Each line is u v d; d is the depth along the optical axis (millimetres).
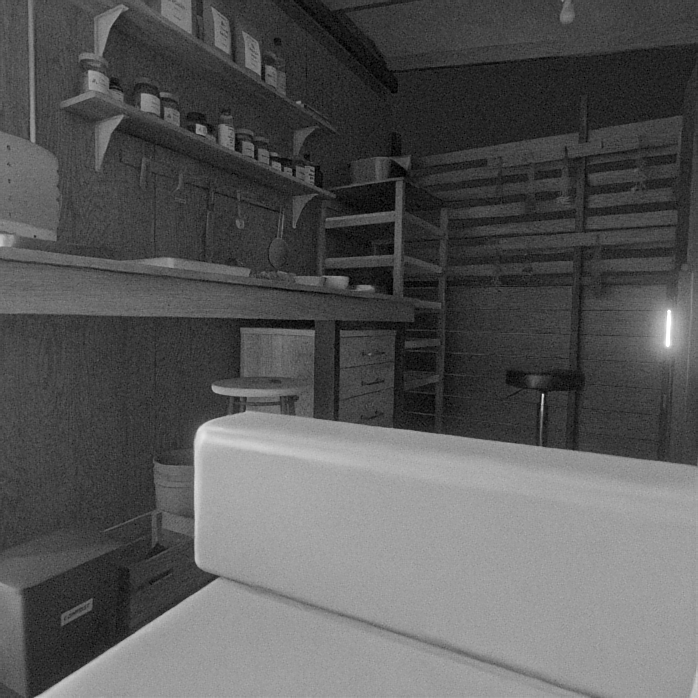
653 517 370
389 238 3017
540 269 2883
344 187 2501
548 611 407
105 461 1623
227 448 556
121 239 1638
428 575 453
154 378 1774
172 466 1637
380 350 2124
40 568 1022
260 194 2221
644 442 2648
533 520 409
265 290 1371
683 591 363
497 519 423
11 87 1337
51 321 1454
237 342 2134
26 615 965
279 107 2151
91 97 1371
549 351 2874
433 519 449
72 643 1055
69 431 1515
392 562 469
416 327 3291
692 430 1050
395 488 465
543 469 423
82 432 1551
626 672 382
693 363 1044
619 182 2665
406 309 2206
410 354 3319
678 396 1069
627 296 2664
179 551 1339
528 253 2762
